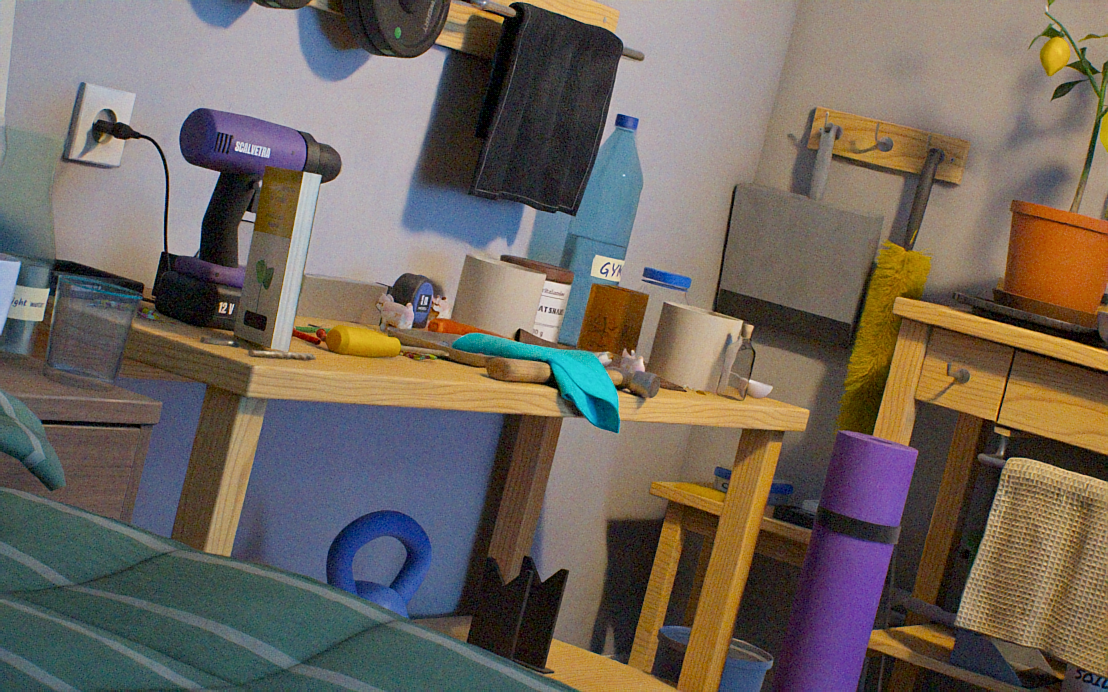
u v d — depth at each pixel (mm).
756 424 3384
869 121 4084
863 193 4099
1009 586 3456
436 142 3366
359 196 3246
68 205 2780
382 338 2739
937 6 4056
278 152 2638
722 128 4055
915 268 4013
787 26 4161
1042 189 3952
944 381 3596
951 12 4043
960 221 4015
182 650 1377
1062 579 3429
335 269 3241
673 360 3393
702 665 3511
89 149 2773
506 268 3306
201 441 2444
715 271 4160
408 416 3475
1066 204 3932
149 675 1310
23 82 2672
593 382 2963
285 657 1398
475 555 3725
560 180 3430
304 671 1385
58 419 2174
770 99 4175
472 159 3451
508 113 3296
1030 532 3442
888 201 4077
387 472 3465
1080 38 3936
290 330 2516
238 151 2602
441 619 3603
